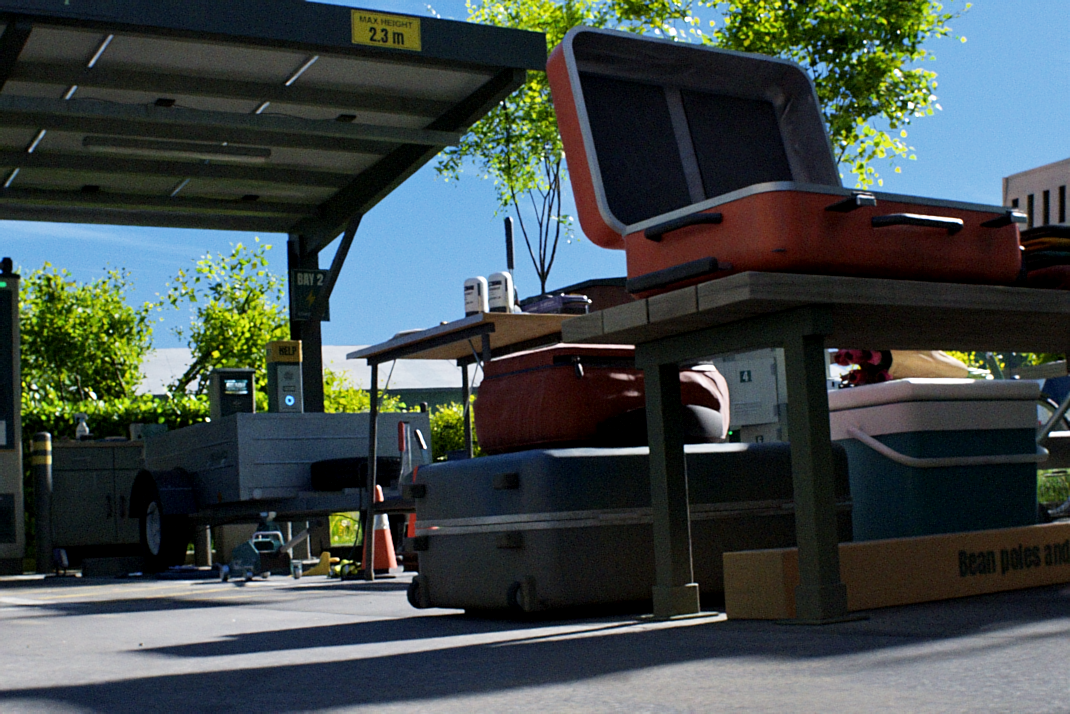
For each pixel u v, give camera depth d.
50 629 2.742
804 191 1.990
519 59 8.757
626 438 2.556
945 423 2.813
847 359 2.909
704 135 2.563
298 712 1.272
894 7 11.336
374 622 2.579
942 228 2.132
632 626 2.124
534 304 4.670
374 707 1.287
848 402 2.894
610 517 2.420
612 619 2.317
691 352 2.190
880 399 2.825
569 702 1.252
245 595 4.175
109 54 8.287
